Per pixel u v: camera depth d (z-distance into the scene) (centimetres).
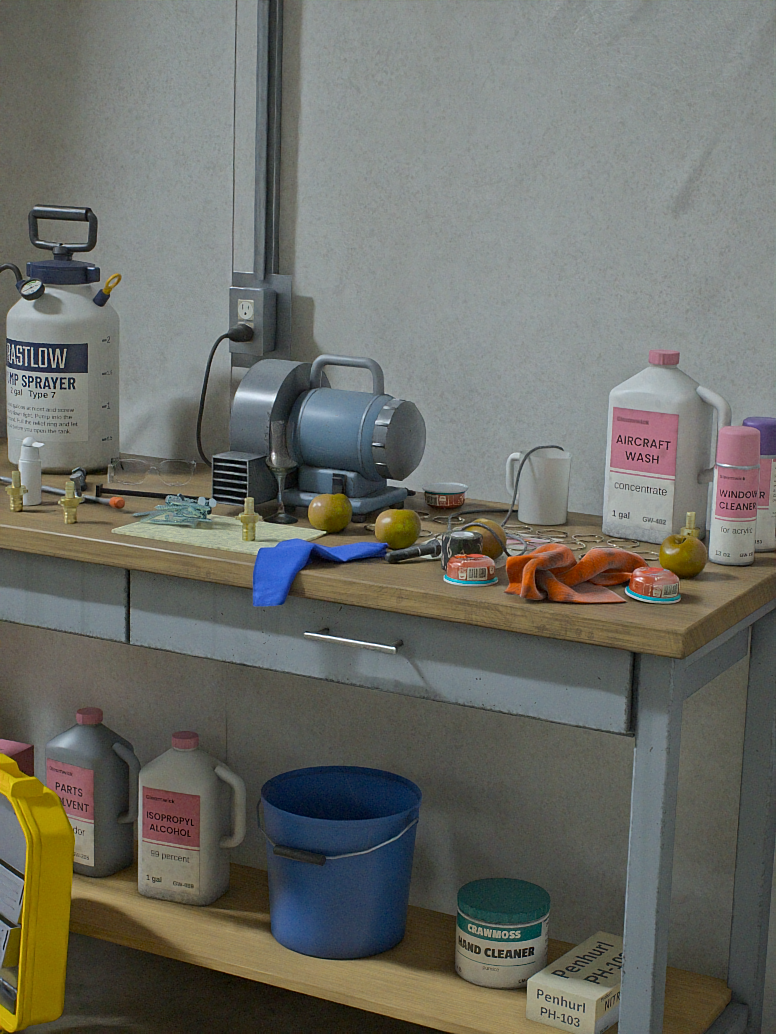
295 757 368.7
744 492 292.0
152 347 368.1
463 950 322.3
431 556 293.4
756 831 315.9
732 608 274.2
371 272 343.9
